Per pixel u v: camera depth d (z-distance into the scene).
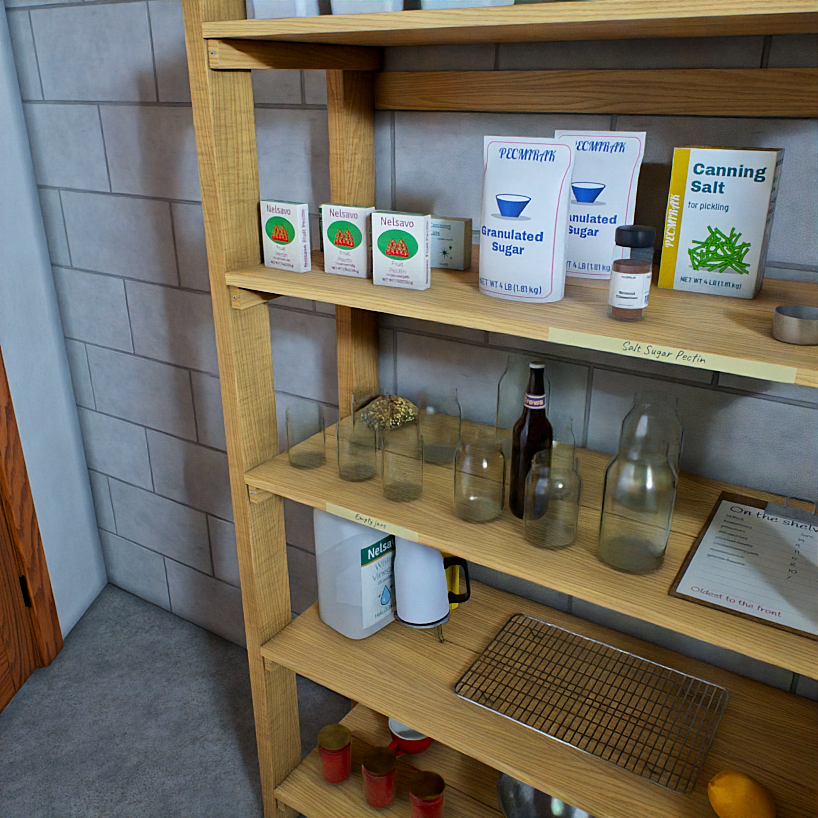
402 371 1.585
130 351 2.049
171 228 1.814
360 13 0.994
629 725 1.282
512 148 1.013
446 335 1.499
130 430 2.165
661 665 1.390
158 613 2.359
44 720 1.966
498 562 1.087
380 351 1.599
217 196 1.154
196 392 1.958
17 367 1.982
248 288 1.176
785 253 1.136
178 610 2.333
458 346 1.492
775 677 1.361
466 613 1.552
